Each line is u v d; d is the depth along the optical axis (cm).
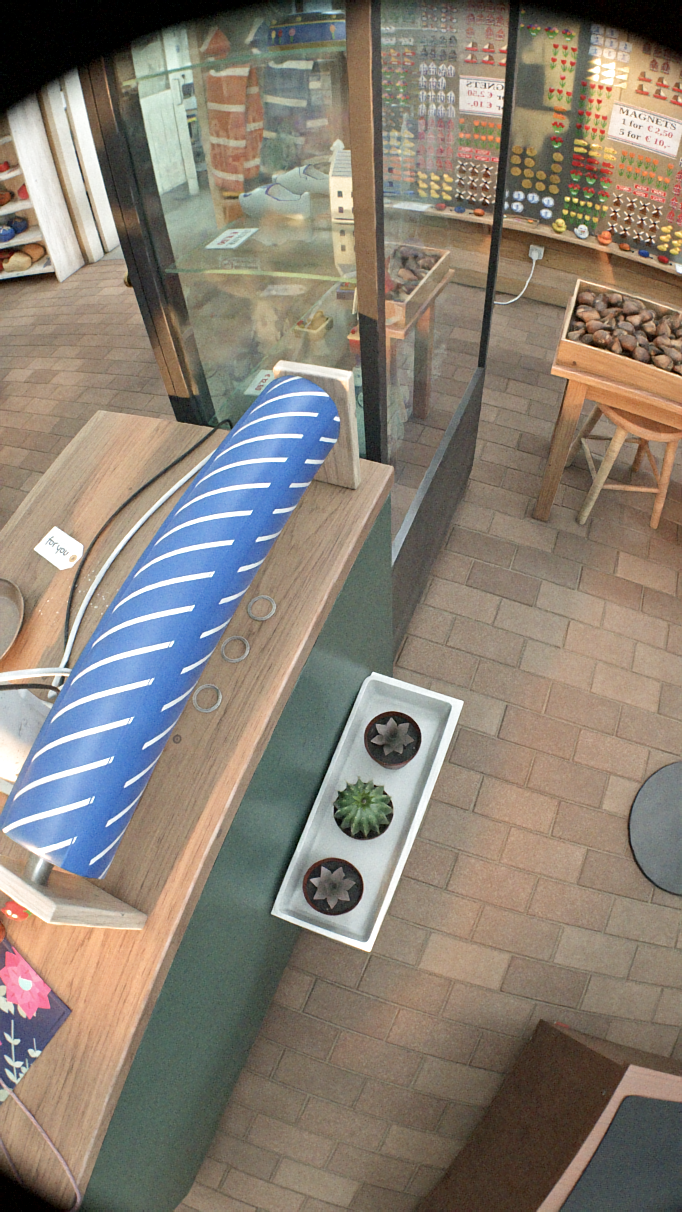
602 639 164.8
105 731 39.2
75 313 265.1
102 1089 40.3
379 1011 119.6
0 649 62.8
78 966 46.6
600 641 164.5
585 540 181.1
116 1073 41.4
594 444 202.3
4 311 281.9
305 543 69.5
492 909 131.2
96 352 240.5
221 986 70.3
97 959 47.2
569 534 182.6
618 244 207.7
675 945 124.2
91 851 37.7
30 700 50.0
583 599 170.9
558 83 144.3
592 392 135.9
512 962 124.8
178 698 45.3
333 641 74.5
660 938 125.2
